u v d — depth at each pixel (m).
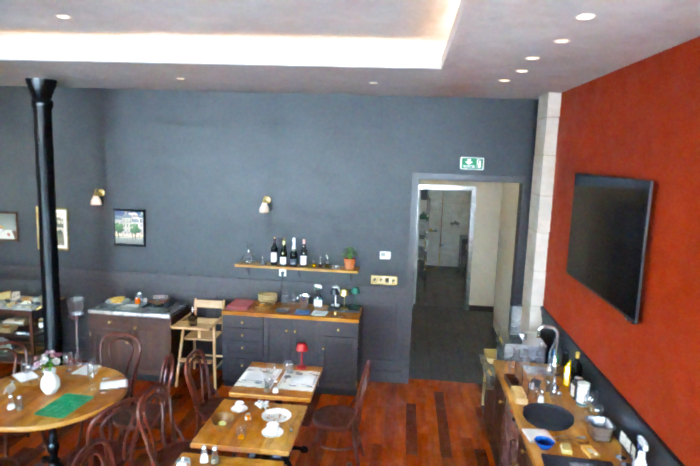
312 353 5.941
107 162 6.401
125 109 6.291
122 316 6.077
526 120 5.863
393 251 6.207
